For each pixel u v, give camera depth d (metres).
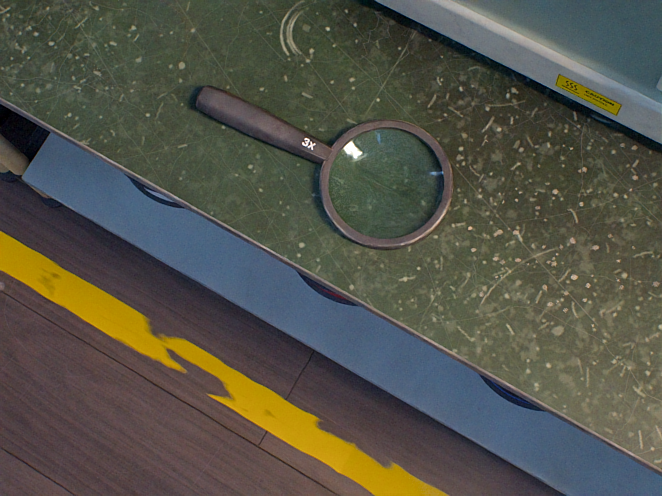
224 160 0.749
